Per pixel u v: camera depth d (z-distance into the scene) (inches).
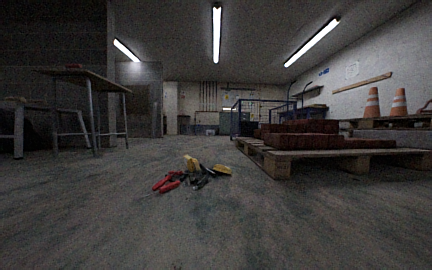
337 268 6.86
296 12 58.37
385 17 57.02
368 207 12.42
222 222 11.09
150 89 101.07
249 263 7.42
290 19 62.67
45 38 45.90
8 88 46.37
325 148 26.89
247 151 37.97
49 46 46.23
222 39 80.16
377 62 64.24
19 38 45.24
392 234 8.92
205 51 93.92
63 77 30.18
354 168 21.76
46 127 48.46
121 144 61.45
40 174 20.29
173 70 126.22
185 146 58.70
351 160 22.35
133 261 7.37
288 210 12.61
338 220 10.82
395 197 14.01
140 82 100.17
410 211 11.39
